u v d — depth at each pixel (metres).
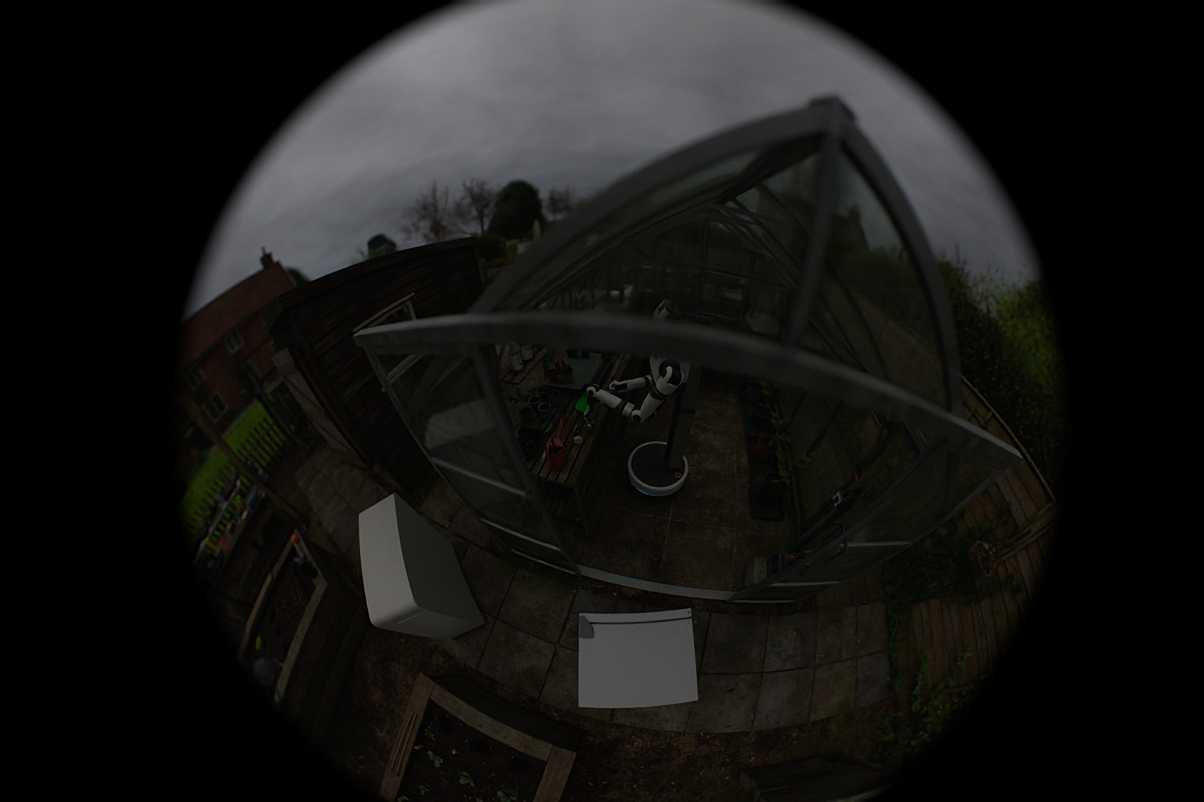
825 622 1.245
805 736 0.561
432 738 0.432
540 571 1.771
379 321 1.417
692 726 0.852
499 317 0.413
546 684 1.104
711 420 2.988
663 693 0.628
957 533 0.694
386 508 1.127
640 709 0.989
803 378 0.329
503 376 1.464
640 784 0.511
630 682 0.672
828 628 1.197
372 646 0.922
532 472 1.504
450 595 1.197
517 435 0.797
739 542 1.921
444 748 0.407
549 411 1.798
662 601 1.617
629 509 2.195
